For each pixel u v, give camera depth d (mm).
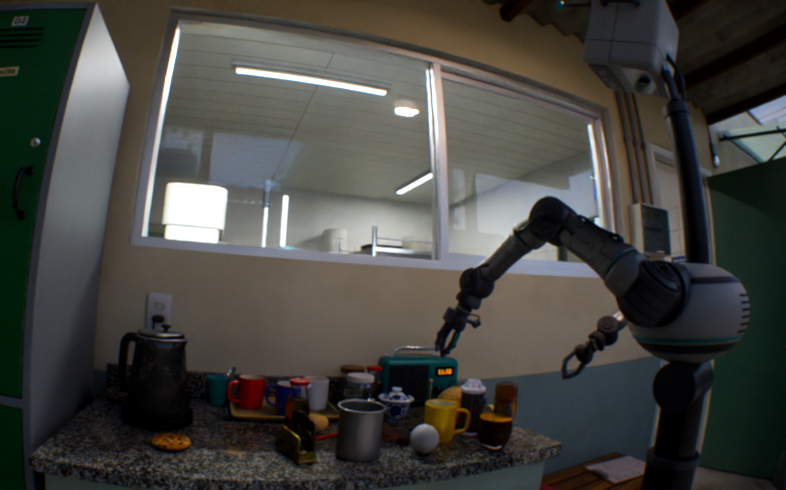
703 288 419
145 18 1298
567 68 1625
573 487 1103
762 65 1177
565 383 1362
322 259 1312
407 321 1286
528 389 1328
